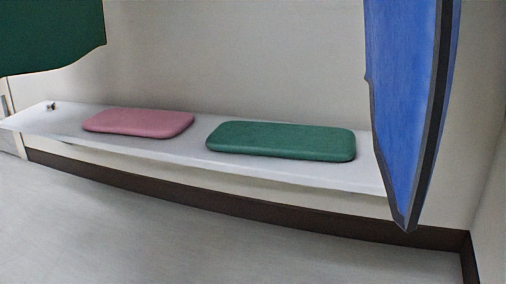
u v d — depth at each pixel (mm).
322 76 720
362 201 806
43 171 1266
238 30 748
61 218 967
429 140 131
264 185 898
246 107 823
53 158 1254
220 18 751
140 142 715
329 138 648
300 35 700
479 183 666
